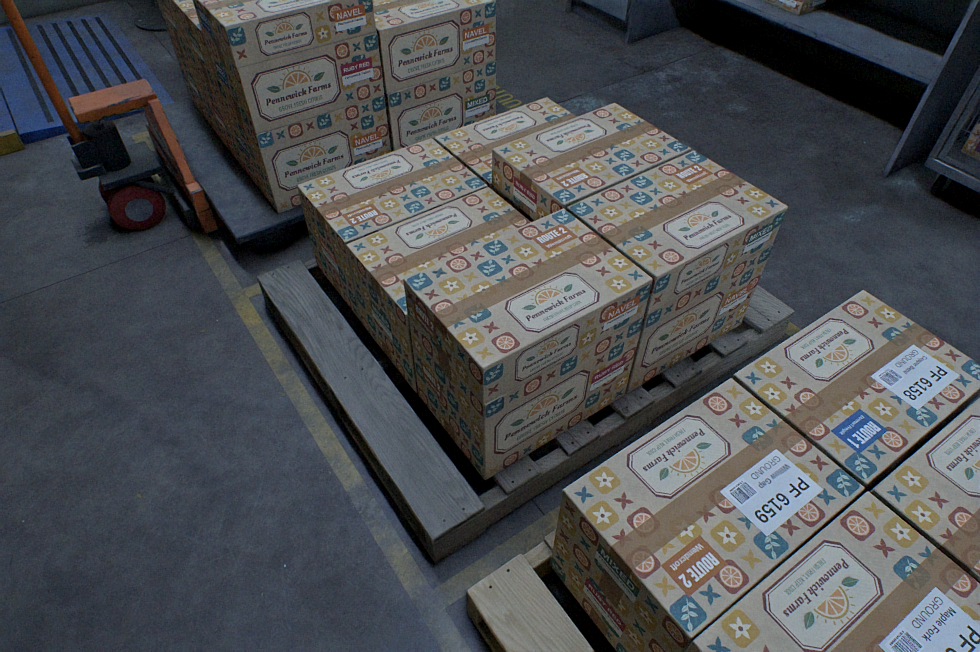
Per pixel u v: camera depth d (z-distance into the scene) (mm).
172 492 1615
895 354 1340
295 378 1862
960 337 1976
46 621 1405
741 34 3461
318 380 1833
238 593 1446
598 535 1082
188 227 2332
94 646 1370
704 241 1454
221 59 1914
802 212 2400
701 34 3460
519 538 1535
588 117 1824
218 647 1369
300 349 1912
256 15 1764
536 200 1638
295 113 1979
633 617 1108
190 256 2225
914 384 1286
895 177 2555
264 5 1811
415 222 1683
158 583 1461
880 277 2159
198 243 2271
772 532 1074
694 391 1795
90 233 2309
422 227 1669
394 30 2001
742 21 3462
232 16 1759
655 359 1636
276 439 1722
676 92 3024
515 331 1266
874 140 2741
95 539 1532
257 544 1524
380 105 2131
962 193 2483
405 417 1616
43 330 1988
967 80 2421
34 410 1784
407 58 2085
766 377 1298
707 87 3057
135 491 1617
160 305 2063
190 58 2309
